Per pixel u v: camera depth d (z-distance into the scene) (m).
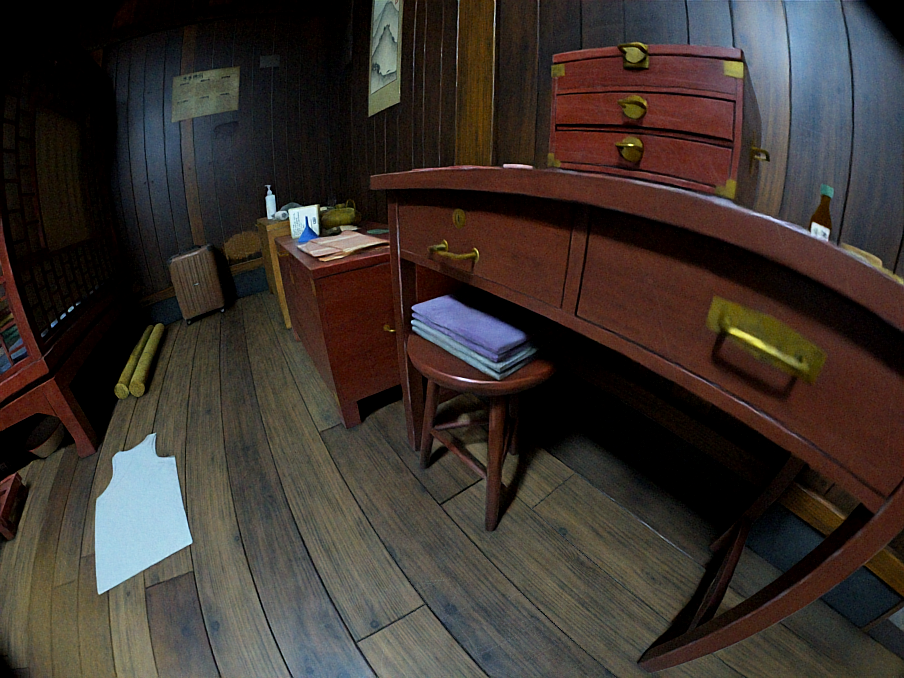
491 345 0.504
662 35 0.373
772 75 0.248
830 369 0.148
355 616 0.550
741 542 0.487
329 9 1.320
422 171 0.450
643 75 0.247
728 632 0.254
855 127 0.160
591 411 1.014
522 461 0.964
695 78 0.202
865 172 0.188
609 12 0.419
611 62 0.265
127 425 0.934
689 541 0.678
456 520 0.789
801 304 0.160
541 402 1.200
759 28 0.196
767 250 0.156
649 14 0.356
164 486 0.734
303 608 0.543
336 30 1.414
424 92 1.066
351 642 0.496
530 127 0.793
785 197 0.366
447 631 0.540
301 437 1.011
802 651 0.287
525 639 0.521
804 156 0.290
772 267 0.173
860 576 0.277
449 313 0.598
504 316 0.592
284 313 1.659
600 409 0.981
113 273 1.250
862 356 0.120
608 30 0.456
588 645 0.493
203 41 0.944
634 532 0.730
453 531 0.760
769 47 0.210
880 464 0.107
